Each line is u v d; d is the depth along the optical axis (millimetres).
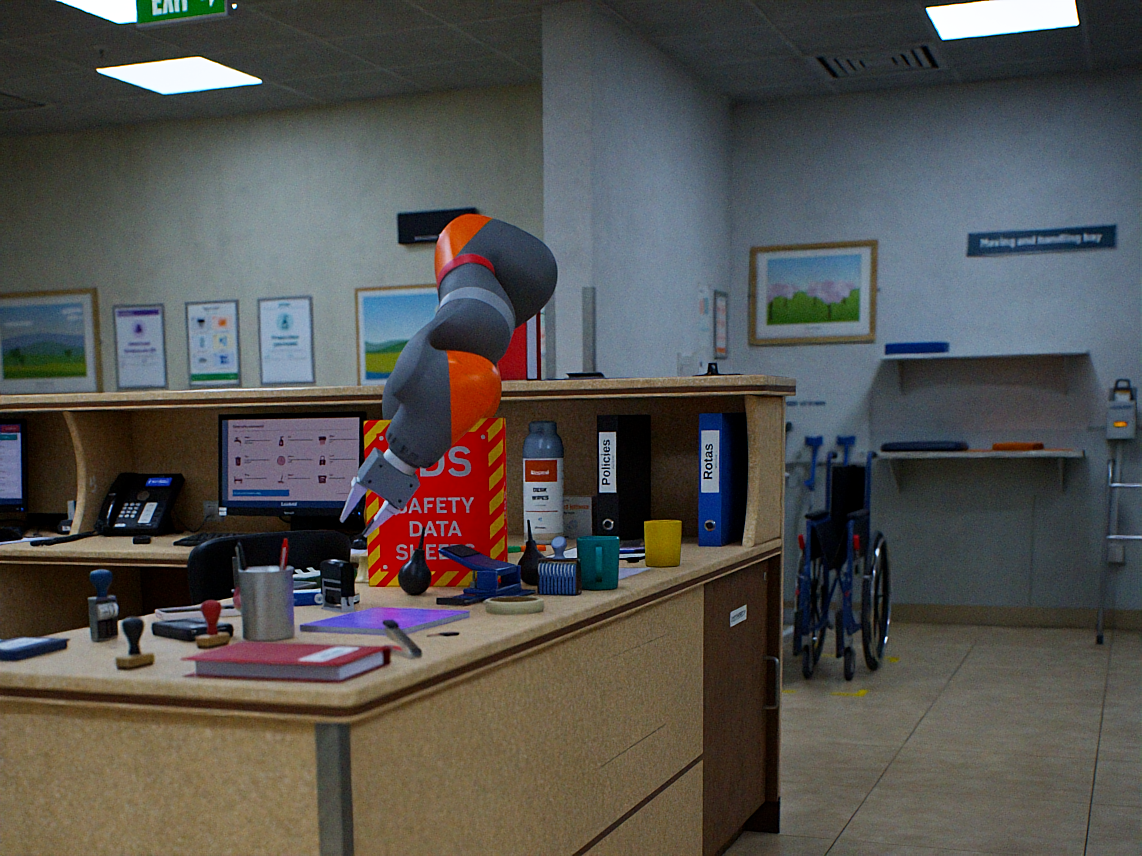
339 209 7930
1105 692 6022
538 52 6847
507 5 6065
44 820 2008
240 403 4040
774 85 7600
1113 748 5015
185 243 8304
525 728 2389
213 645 2140
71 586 4364
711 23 6397
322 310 8058
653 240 6890
